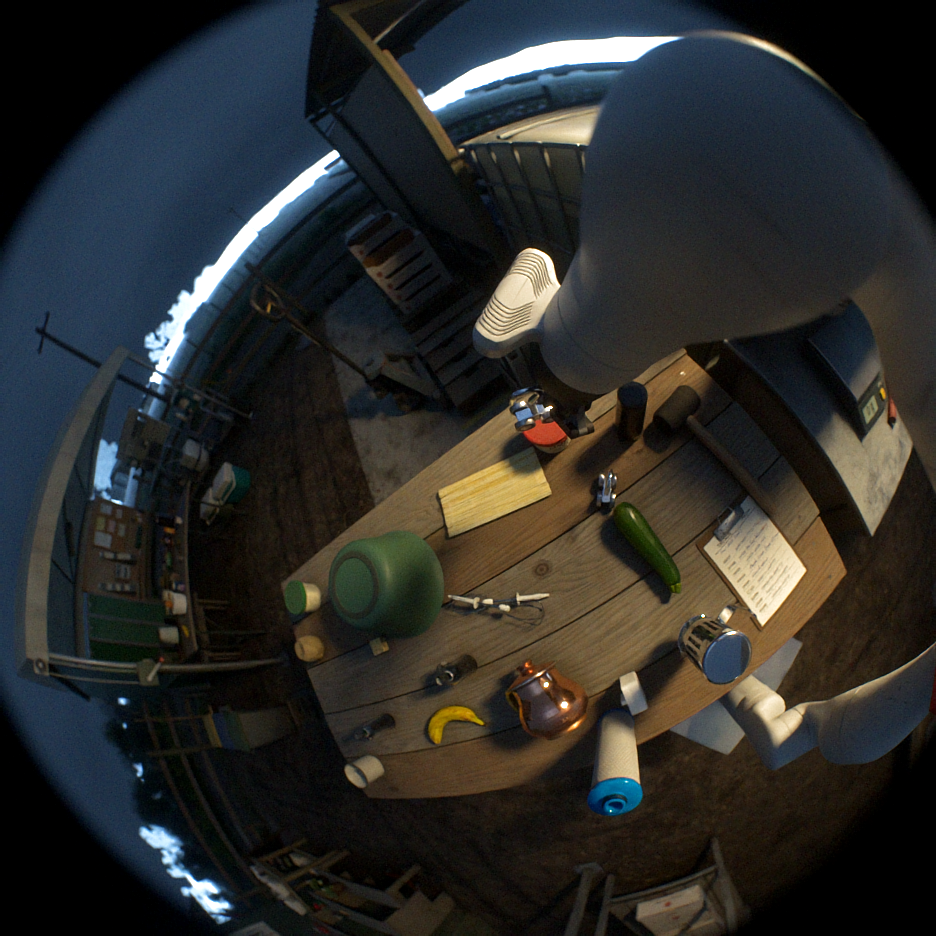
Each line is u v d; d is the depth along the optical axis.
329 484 2.076
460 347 1.723
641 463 0.539
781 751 0.132
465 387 1.611
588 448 0.594
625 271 0.070
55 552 0.915
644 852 0.507
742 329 0.052
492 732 0.488
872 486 0.234
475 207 0.963
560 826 0.787
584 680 0.461
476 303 1.831
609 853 0.586
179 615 1.518
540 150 0.433
